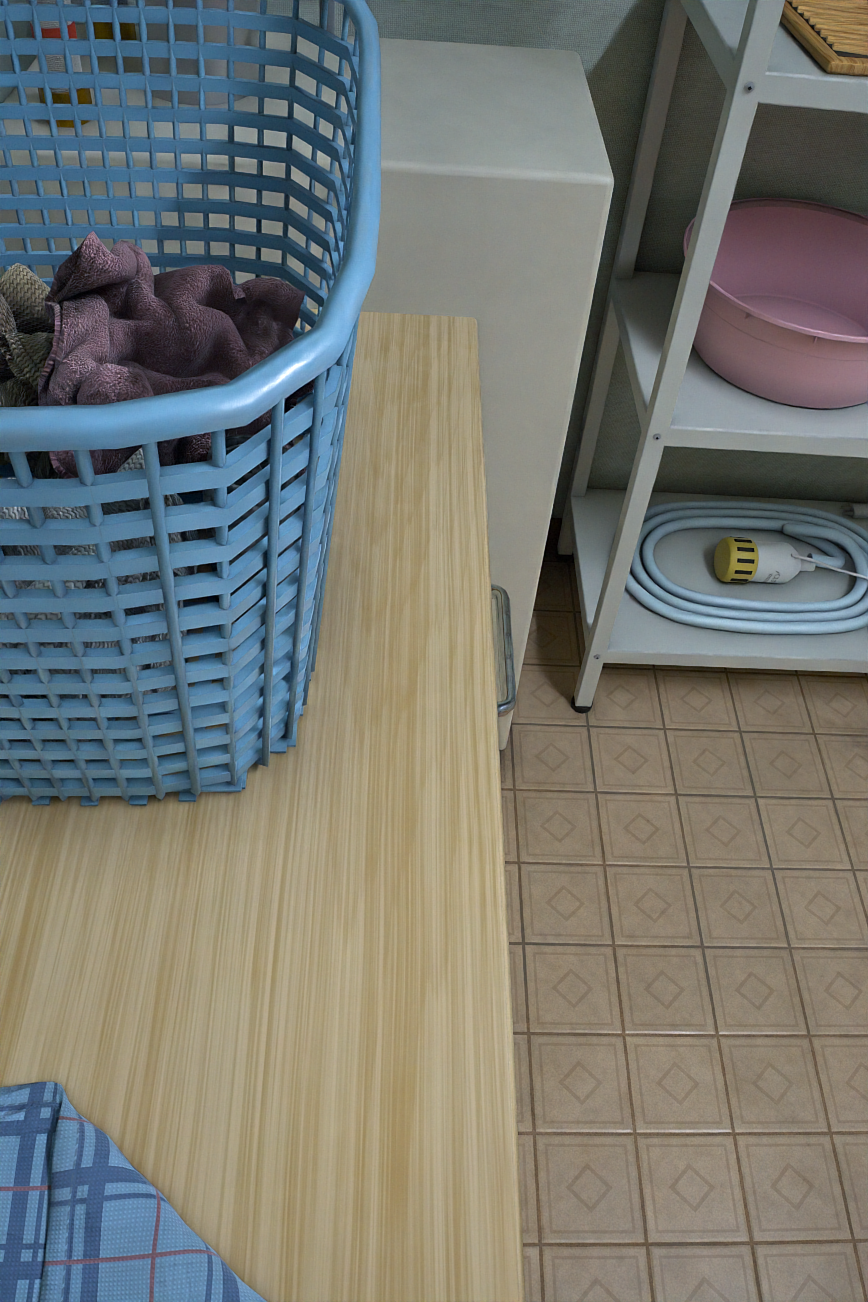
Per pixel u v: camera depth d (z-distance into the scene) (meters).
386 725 0.536
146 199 0.660
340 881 0.476
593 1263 1.113
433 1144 0.403
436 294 0.968
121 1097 0.407
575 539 1.666
